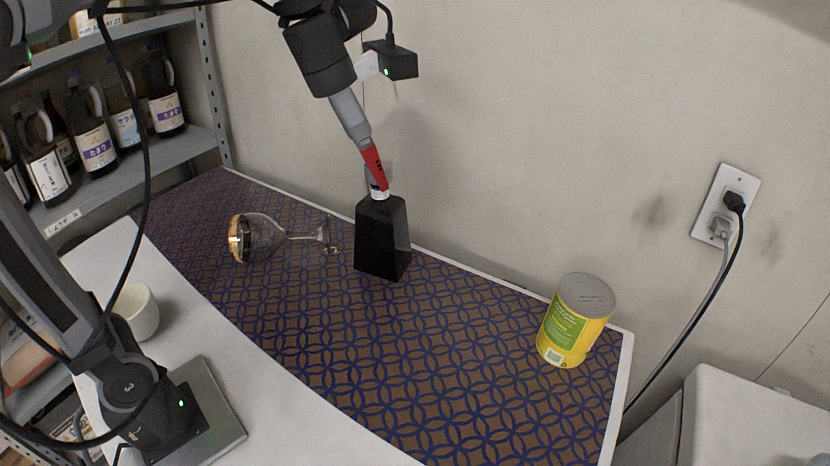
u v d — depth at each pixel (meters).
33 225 0.153
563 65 0.404
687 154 0.361
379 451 0.319
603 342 0.428
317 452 0.313
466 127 0.538
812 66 0.195
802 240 0.287
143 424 0.251
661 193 0.408
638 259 0.475
